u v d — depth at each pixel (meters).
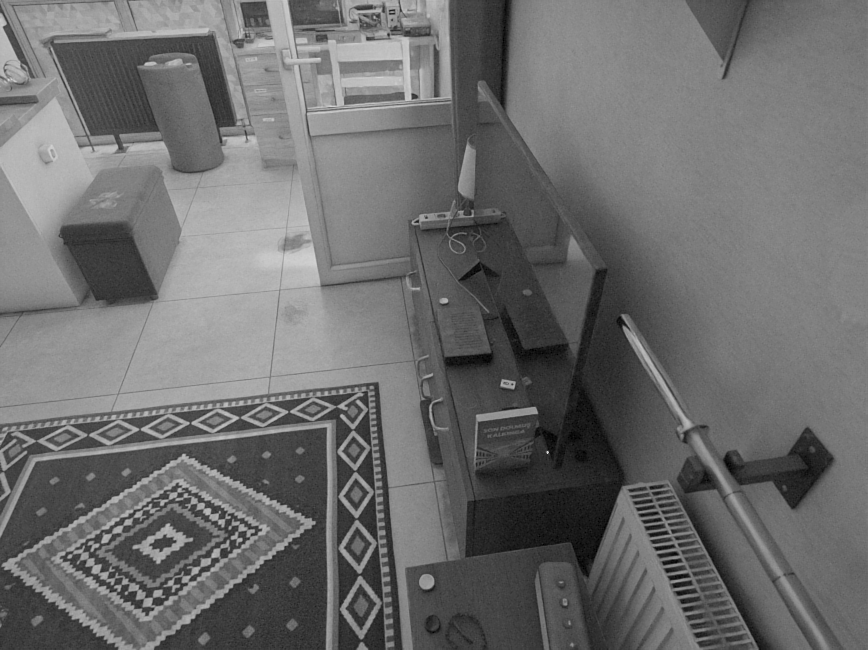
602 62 1.215
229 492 1.867
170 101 3.385
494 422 1.212
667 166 1.000
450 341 1.631
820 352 0.696
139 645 1.513
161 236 2.746
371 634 1.526
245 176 3.666
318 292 2.706
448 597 1.098
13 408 2.169
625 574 1.063
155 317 2.578
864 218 0.613
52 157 2.474
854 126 0.614
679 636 0.873
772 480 0.734
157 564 1.683
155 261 2.639
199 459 1.970
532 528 1.411
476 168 1.770
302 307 2.620
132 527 1.776
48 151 2.447
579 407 1.479
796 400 0.745
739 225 0.822
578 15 1.315
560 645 0.954
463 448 1.405
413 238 2.136
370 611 1.572
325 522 1.780
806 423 0.732
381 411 2.134
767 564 0.611
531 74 1.710
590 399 1.507
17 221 2.330
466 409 1.487
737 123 0.803
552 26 1.490
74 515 1.810
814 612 0.565
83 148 4.041
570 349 1.065
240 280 2.789
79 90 3.677
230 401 2.173
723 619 0.895
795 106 0.693
